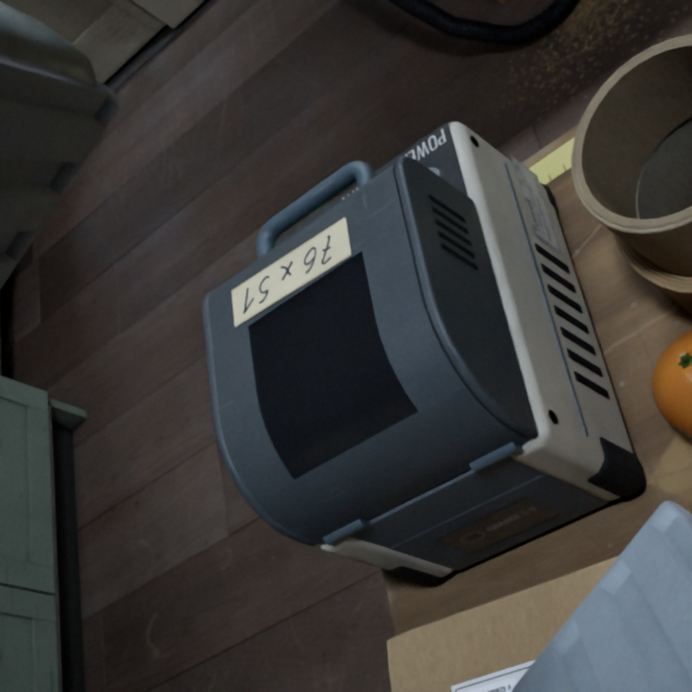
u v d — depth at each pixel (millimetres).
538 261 535
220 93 2440
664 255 463
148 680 1987
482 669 474
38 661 1959
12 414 2203
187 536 2042
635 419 530
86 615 2163
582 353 523
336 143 2122
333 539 502
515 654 466
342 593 1755
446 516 503
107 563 2172
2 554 2020
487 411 436
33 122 67
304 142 2188
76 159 79
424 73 2020
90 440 2343
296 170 2176
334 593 1766
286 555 1862
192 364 2196
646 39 1710
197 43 2570
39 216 80
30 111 66
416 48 2057
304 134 2196
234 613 1899
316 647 1754
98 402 2368
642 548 80
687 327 527
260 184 2239
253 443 482
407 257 451
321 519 490
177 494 2099
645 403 529
